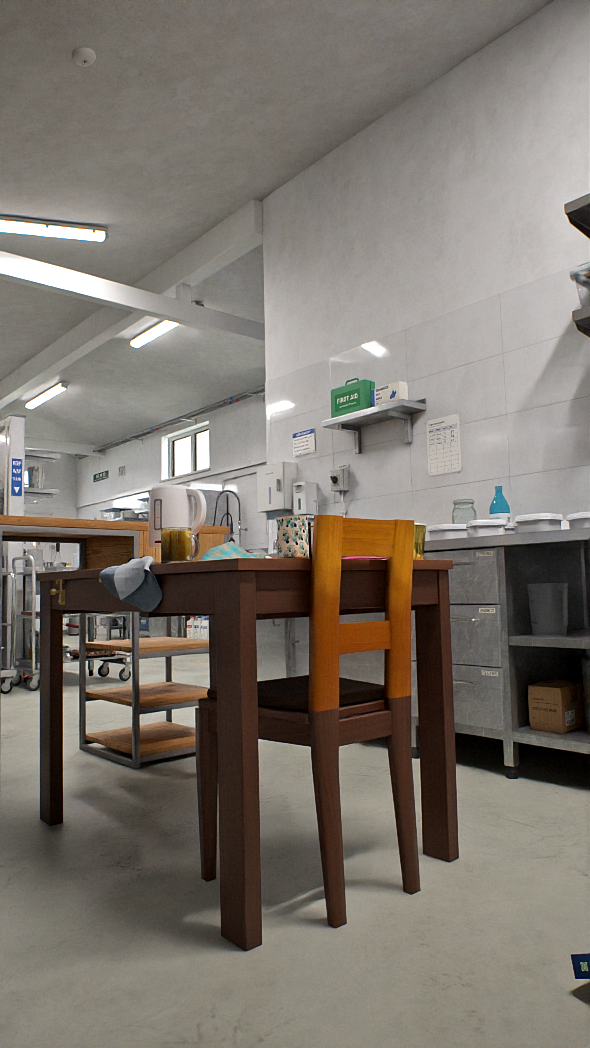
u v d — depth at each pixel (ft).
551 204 10.537
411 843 5.277
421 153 12.550
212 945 4.511
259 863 4.541
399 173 12.942
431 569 5.953
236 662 4.614
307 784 8.220
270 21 10.013
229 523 27.976
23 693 16.037
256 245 16.558
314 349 14.573
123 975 4.162
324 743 4.880
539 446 10.538
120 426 33.527
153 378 27.320
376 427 13.121
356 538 5.150
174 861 5.949
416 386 12.422
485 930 4.615
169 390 28.309
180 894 5.293
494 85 11.393
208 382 27.004
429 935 4.574
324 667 4.922
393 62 11.576
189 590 5.124
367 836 6.454
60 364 24.925
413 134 12.713
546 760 9.008
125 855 6.101
